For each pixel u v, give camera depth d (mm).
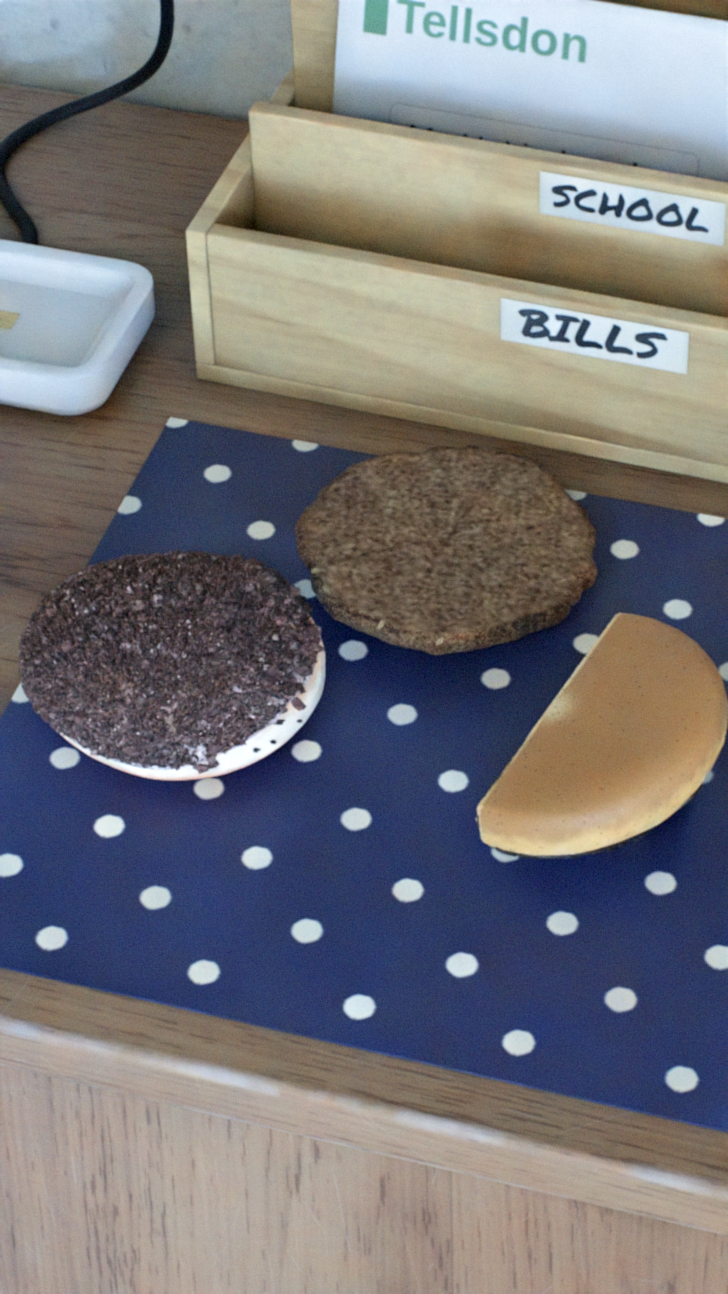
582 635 1006
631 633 958
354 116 1100
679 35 1052
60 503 1059
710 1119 870
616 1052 887
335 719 983
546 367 1050
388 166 1071
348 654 1003
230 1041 895
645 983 905
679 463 1058
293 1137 908
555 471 1064
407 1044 891
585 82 1068
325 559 1012
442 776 964
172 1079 894
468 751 971
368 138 1066
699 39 1050
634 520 1044
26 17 1236
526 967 910
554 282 1080
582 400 1054
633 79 1063
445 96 1086
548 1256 908
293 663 957
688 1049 887
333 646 1006
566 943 916
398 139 1063
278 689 950
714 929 918
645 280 1067
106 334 1086
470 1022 896
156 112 1218
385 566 1009
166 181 1186
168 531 1046
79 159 1198
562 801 910
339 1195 919
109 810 958
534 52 1070
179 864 941
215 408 1092
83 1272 983
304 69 1108
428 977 908
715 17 1091
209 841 948
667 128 1066
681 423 1047
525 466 1043
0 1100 938
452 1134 873
